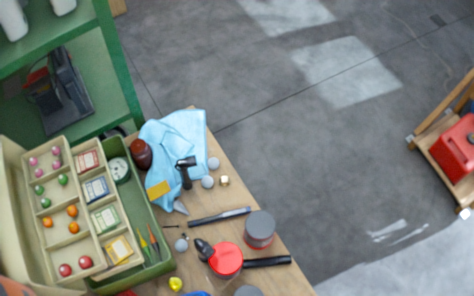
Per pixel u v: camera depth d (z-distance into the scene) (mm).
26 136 1051
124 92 1002
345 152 2101
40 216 761
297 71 2371
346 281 1761
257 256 937
